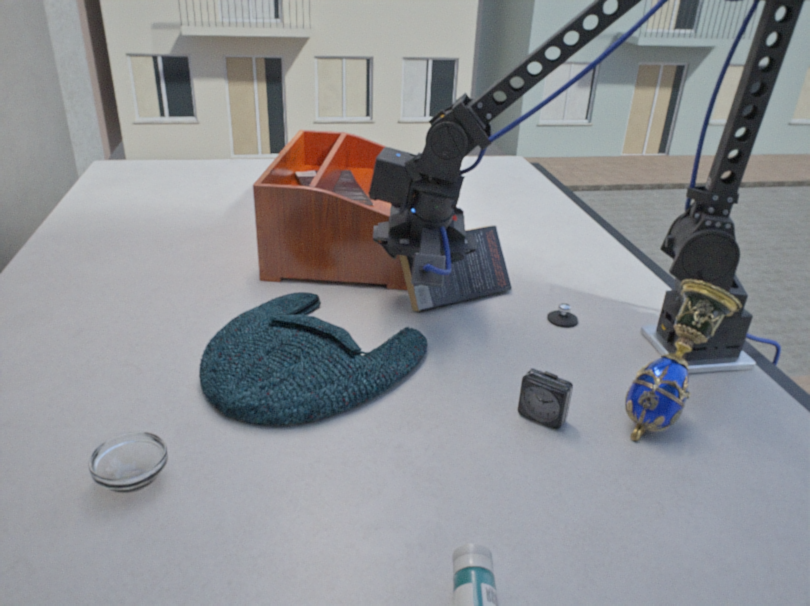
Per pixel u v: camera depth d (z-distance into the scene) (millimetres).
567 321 1010
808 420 826
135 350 909
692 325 777
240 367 836
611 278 1166
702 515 679
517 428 792
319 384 811
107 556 607
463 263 1064
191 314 1001
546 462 741
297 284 1101
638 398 768
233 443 749
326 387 802
